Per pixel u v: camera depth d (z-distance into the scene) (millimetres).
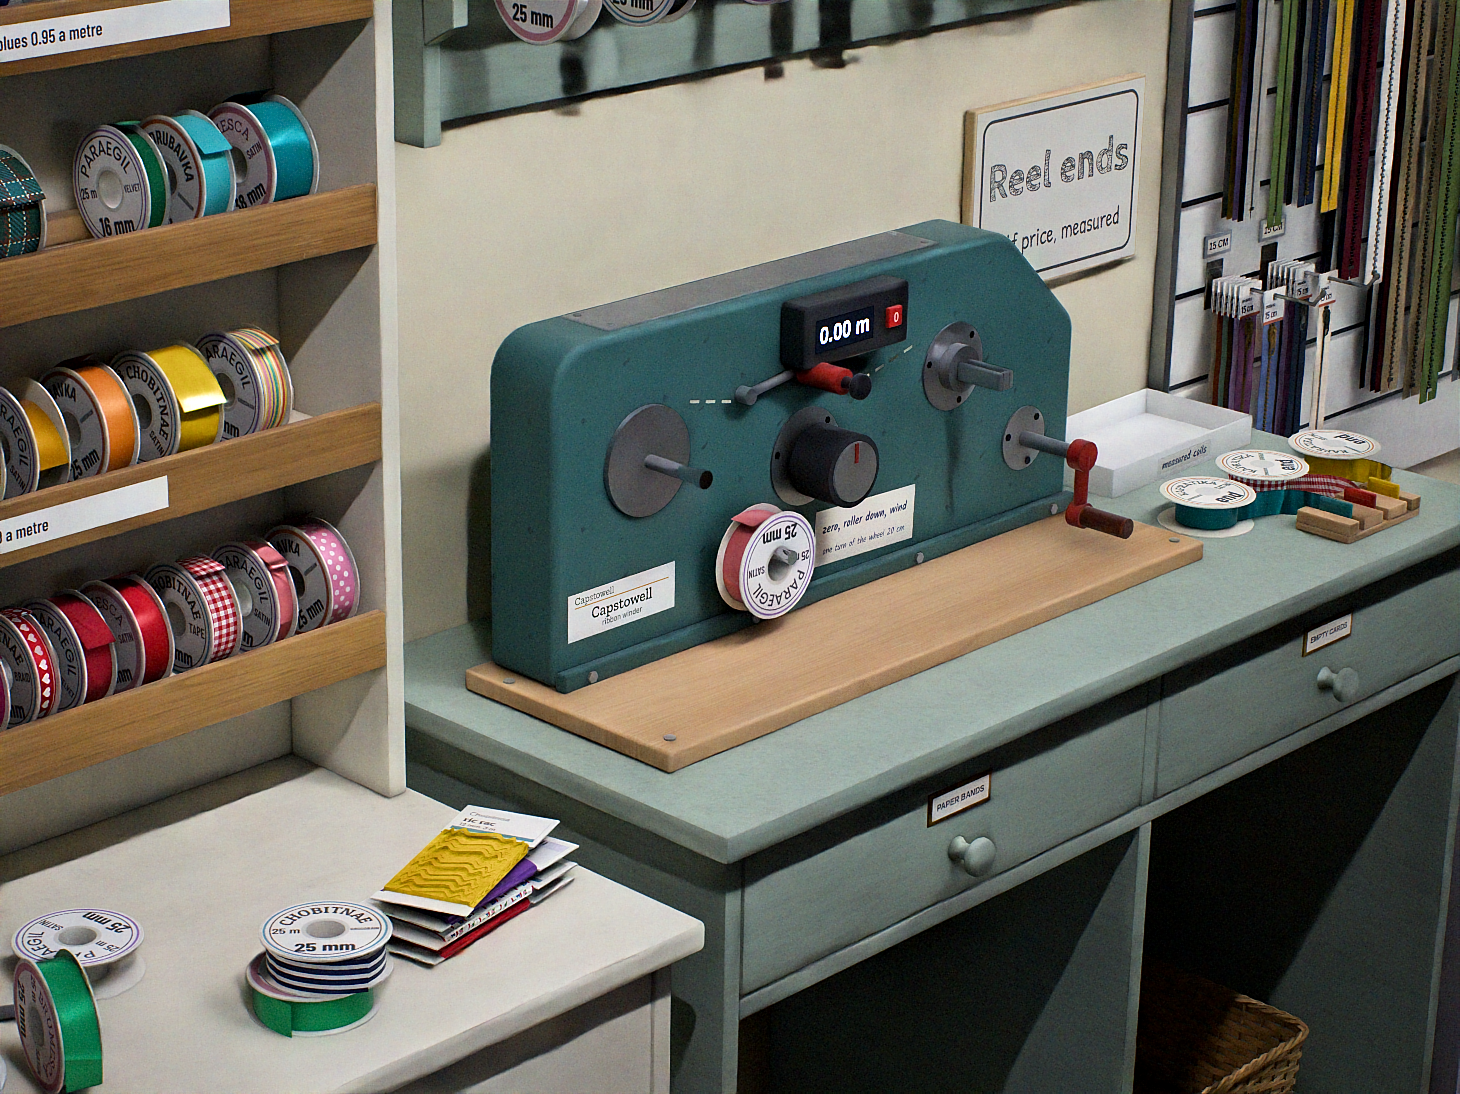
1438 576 3098
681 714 2555
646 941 2358
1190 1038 3419
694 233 2873
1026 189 3182
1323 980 3398
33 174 2222
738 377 2660
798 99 2928
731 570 2667
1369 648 3037
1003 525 2958
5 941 2338
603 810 2477
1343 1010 3389
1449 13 3528
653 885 2484
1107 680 2697
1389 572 2992
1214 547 2993
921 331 2819
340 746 2610
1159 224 3381
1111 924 2876
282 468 2412
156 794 2565
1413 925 3300
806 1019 3187
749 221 2922
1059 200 3226
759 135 2903
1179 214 3371
